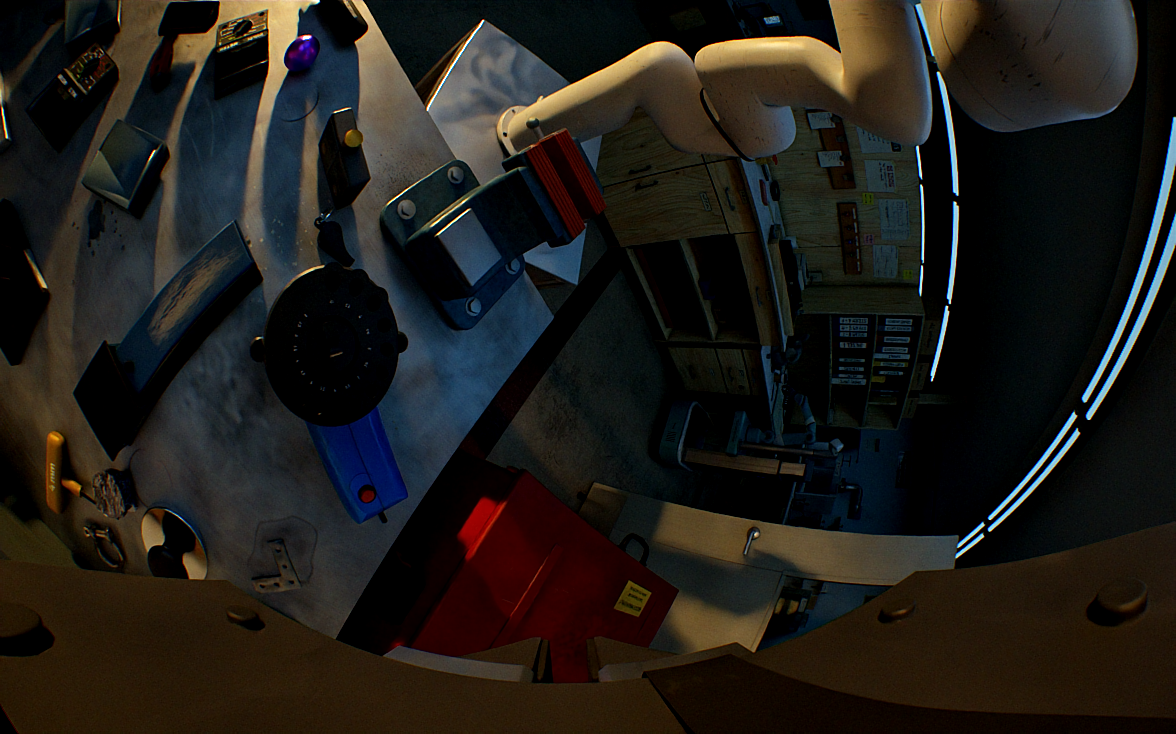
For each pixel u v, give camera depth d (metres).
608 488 1.943
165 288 0.099
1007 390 1.125
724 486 3.930
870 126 0.190
